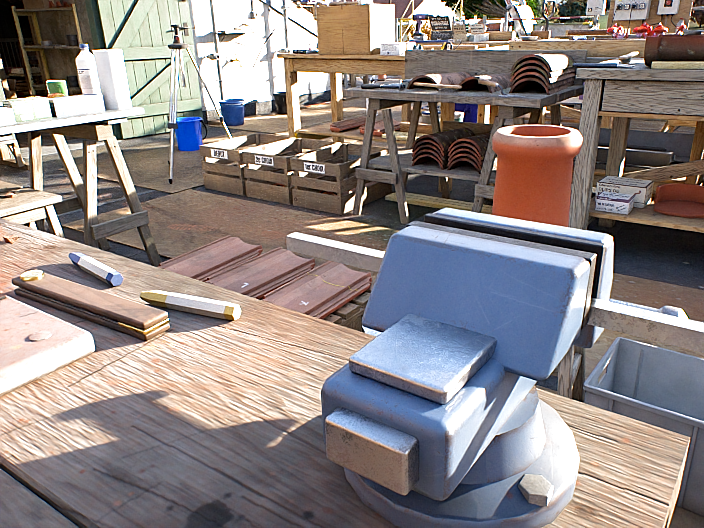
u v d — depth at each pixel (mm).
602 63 2528
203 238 3210
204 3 6592
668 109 2410
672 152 3393
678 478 313
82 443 340
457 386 245
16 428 355
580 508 287
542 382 1893
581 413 354
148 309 461
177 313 489
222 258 2453
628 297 2422
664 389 1613
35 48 6790
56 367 409
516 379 282
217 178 4116
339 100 4926
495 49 3677
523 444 283
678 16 7714
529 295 273
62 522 287
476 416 247
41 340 416
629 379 1662
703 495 1355
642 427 341
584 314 290
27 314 454
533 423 289
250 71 7320
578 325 284
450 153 3182
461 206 3582
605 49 3151
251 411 363
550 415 329
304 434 342
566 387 1517
